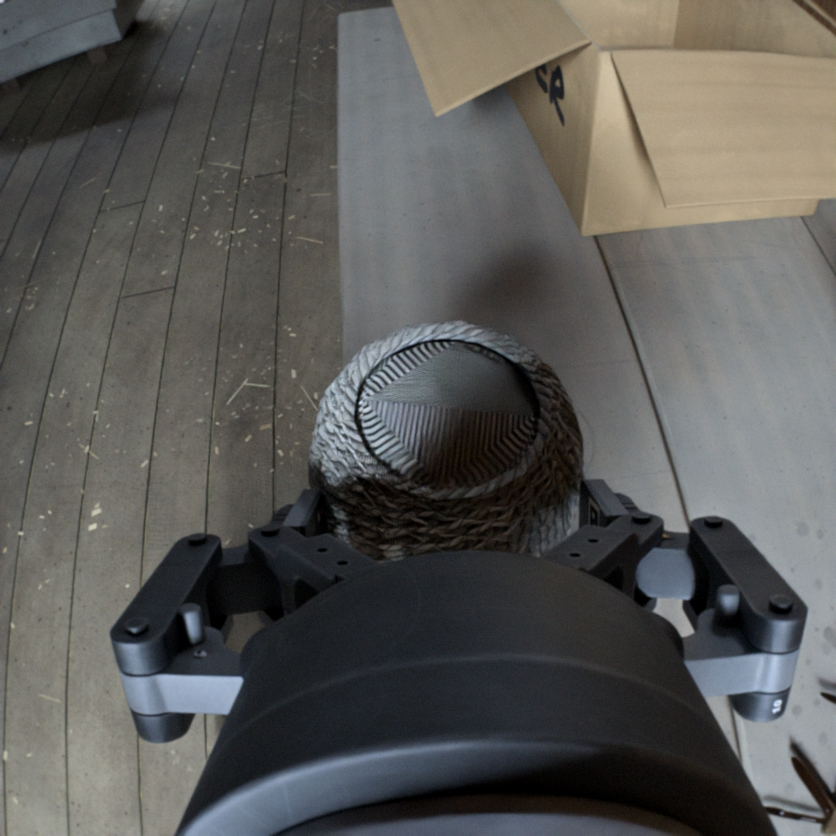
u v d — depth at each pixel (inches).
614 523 6.77
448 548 7.55
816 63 14.19
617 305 18.20
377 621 3.09
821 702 12.33
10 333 65.58
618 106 15.71
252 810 2.22
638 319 17.91
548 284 18.73
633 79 13.95
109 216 73.95
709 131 13.83
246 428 56.69
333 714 2.43
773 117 13.93
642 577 6.70
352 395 8.06
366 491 7.57
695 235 19.50
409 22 18.26
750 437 15.83
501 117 23.15
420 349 8.48
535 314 18.20
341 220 20.69
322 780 2.17
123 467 55.59
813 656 12.89
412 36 17.77
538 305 18.36
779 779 11.61
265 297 64.21
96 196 76.57
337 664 2.82
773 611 4.67
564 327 17.92
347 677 2.67
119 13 94.47
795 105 14.00
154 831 39.85
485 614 3.00
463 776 2.15
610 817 2.06
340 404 8.03
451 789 2.17
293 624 3.60
